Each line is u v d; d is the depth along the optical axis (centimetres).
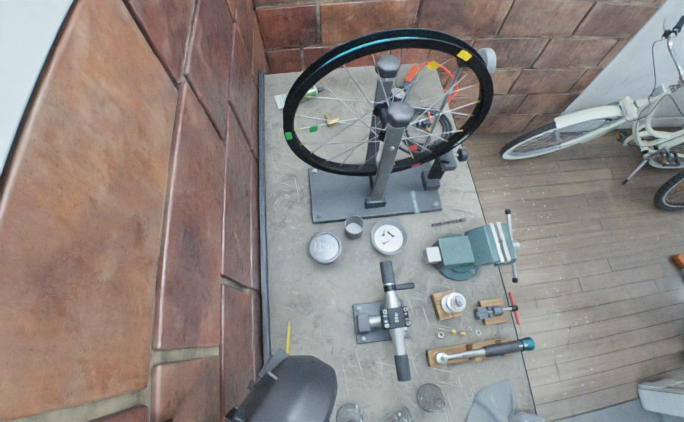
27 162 18.4
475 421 71.0
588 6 122.1
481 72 51.4
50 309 19.2
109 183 26.9
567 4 121.1
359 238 88.9
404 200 91.2
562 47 143.8
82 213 23.2
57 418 19.0
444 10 121.7
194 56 50.3
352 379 75.1
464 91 169.7
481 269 85.6
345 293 83.1
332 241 82.2
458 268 82.7
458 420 71.5
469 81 162.5
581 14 126.0
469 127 67.1
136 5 32.8
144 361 29.0
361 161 98.4
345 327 79.8
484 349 72.5
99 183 25.6
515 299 171.3
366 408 72.7
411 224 90.6
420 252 87.4
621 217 190.6
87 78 24.6
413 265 86.0
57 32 20.8
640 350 159.5
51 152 20.5
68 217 21.7
